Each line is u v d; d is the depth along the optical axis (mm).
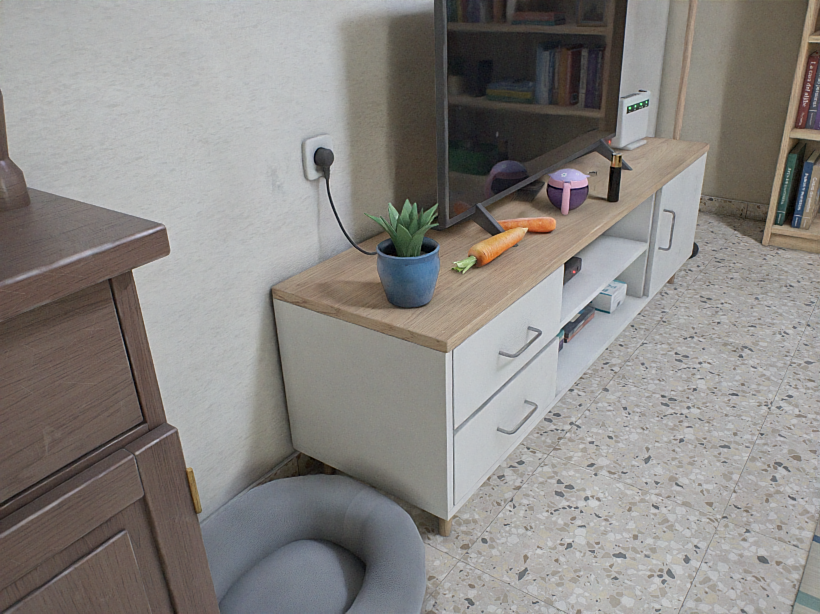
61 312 582
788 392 1885
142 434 680
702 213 3193
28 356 567
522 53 1573
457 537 1455
